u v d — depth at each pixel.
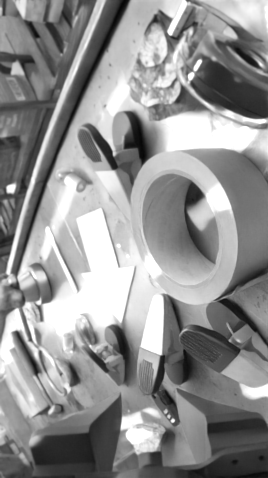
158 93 0.230
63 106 0.340
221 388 0.375
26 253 0.595
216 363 0.300
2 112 1.729
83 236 0.433
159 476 0.135
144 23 0.254
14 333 0.816
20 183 2.355
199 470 0.158
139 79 0.230
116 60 0.289
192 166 0.225
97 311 0.487
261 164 0.246
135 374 0.485
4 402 1.254
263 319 0.303
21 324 0.712
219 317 0.318
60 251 0.497
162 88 0.227
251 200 0.233
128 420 0.568
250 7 0.200
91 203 0.399
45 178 0.446
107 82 0.308
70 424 0.158
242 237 0.230
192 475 0.144
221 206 0.224
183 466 0.158
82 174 0.390
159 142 0.297
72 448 0.154
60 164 0.414
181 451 0.492
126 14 0.261
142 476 0.135
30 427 1.273
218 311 0.315
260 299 0.296
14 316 0.800
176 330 0.372
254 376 0.300
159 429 0.487
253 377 0.301
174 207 0.298
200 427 0.182
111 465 0.191
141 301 0.407
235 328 0.314
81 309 0.520
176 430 0.475
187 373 0.394
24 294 0.546
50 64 1.819
